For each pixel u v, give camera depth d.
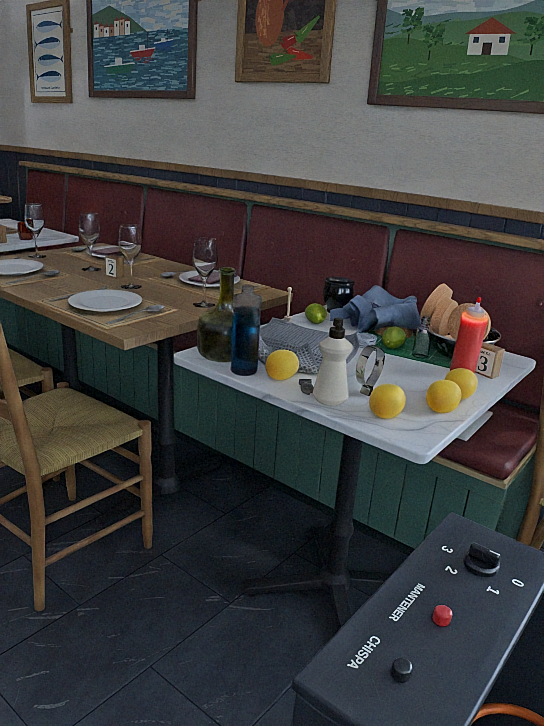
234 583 1.747
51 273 2.001
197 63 2.522
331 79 2.144
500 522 1.659
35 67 3.250
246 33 2.308
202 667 1.461
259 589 1.686
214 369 1.330
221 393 2.221
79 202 3.209
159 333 1.559
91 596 1.658
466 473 1.641
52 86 3.193
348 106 2.130
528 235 1.841
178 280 2.031
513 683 0.930
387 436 1.086
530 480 1.856
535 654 0.892
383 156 2.096
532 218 1.807
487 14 1.740
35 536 1.511
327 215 2.255
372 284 2.174
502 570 0.805
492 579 0.787
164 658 1.478
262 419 2.118
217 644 1.532
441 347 1.470
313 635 1.581
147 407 2.547
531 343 1.852
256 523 2.023
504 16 1.712
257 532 1.978
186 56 2.533
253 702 1.377
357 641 0.677
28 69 3.320
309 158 2.293
